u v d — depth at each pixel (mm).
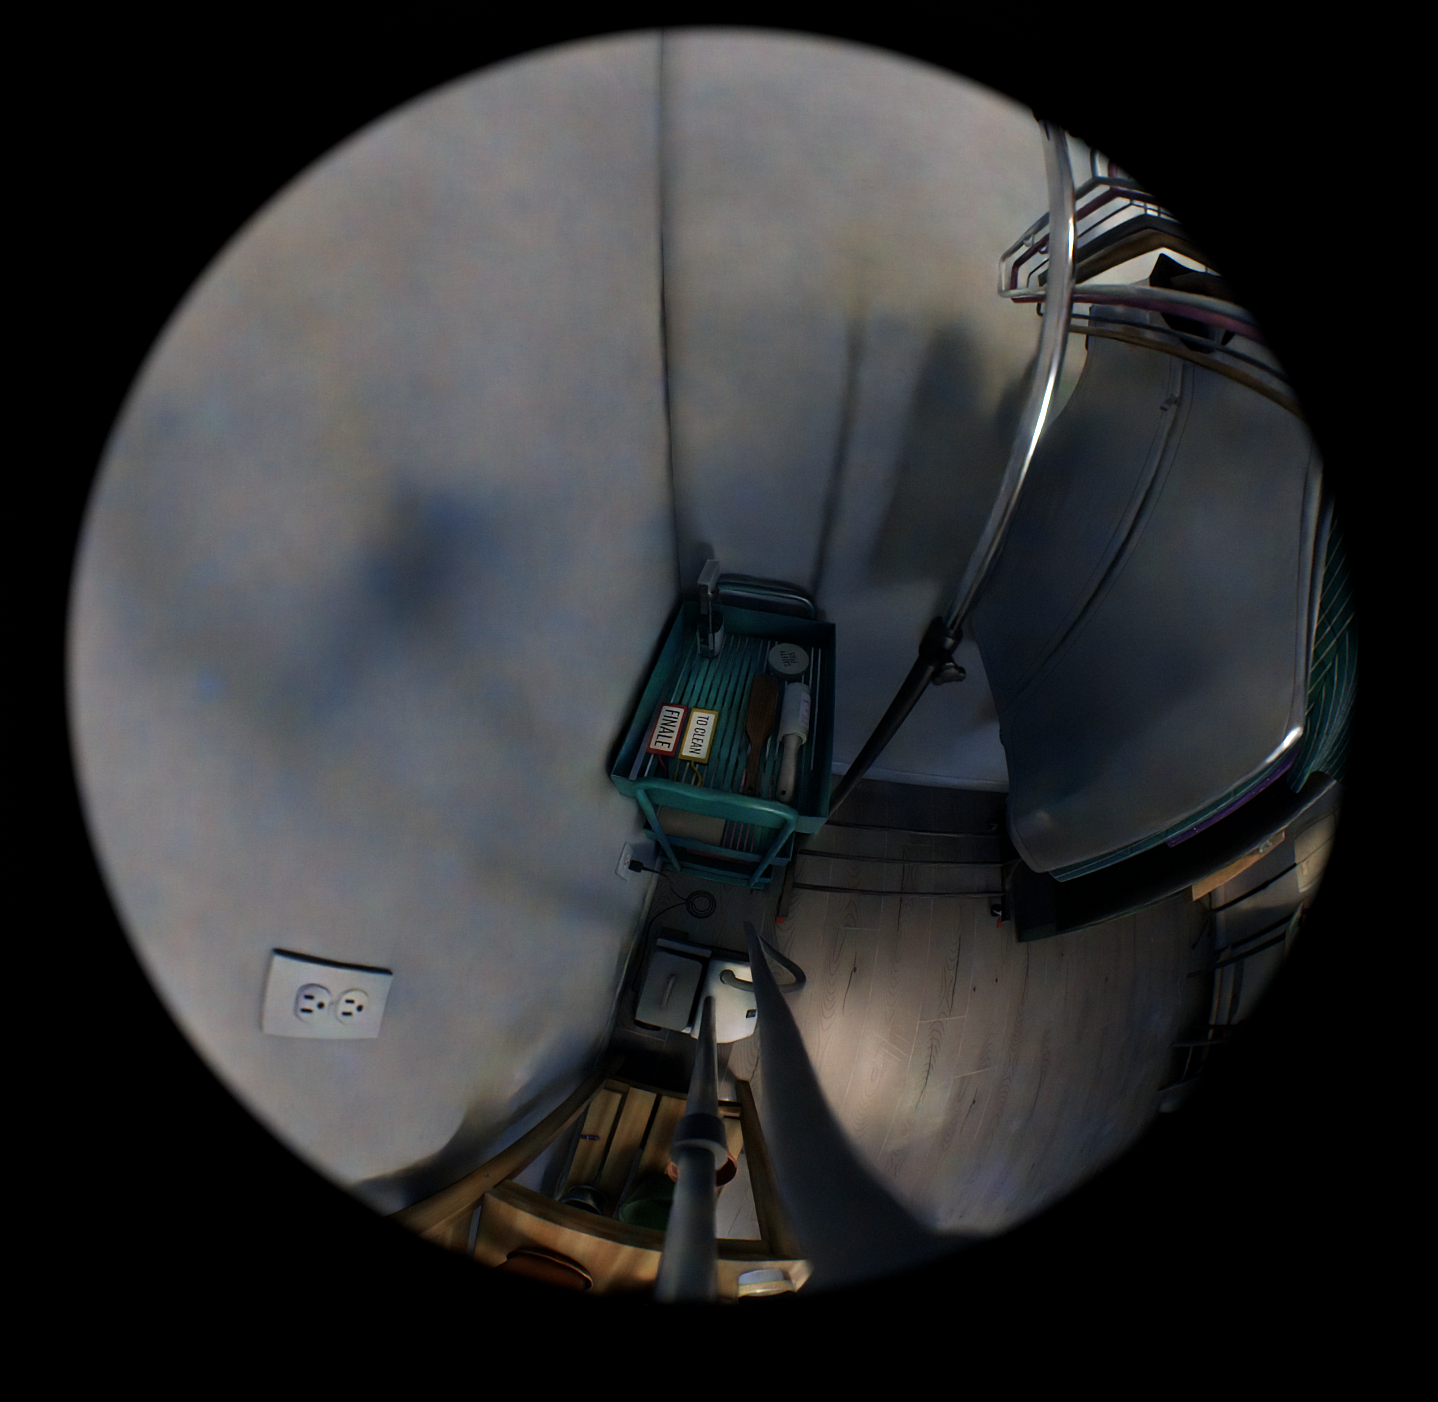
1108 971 533
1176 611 135
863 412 464
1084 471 236
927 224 189
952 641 329
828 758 562
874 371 408
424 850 206
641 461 482
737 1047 693
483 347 166
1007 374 328
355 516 129
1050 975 643
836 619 792
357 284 54
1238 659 66
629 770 607
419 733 205
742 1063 654
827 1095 547
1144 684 171
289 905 82
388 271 64
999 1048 515
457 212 67
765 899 1017
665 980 683
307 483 93
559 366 252
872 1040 664
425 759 212
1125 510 185
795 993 806
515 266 143
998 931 829
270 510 76
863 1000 765
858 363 406
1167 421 95
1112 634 218
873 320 346
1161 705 144
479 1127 141
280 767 97
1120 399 145
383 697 172
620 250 238
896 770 1212
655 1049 685
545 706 371
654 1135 369
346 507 122
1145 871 270
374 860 157
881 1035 671
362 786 155
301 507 94
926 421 441
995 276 213
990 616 473
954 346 333
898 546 624
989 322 278
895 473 524
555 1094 358
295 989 56
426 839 209
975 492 497
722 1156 87
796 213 235
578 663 430
